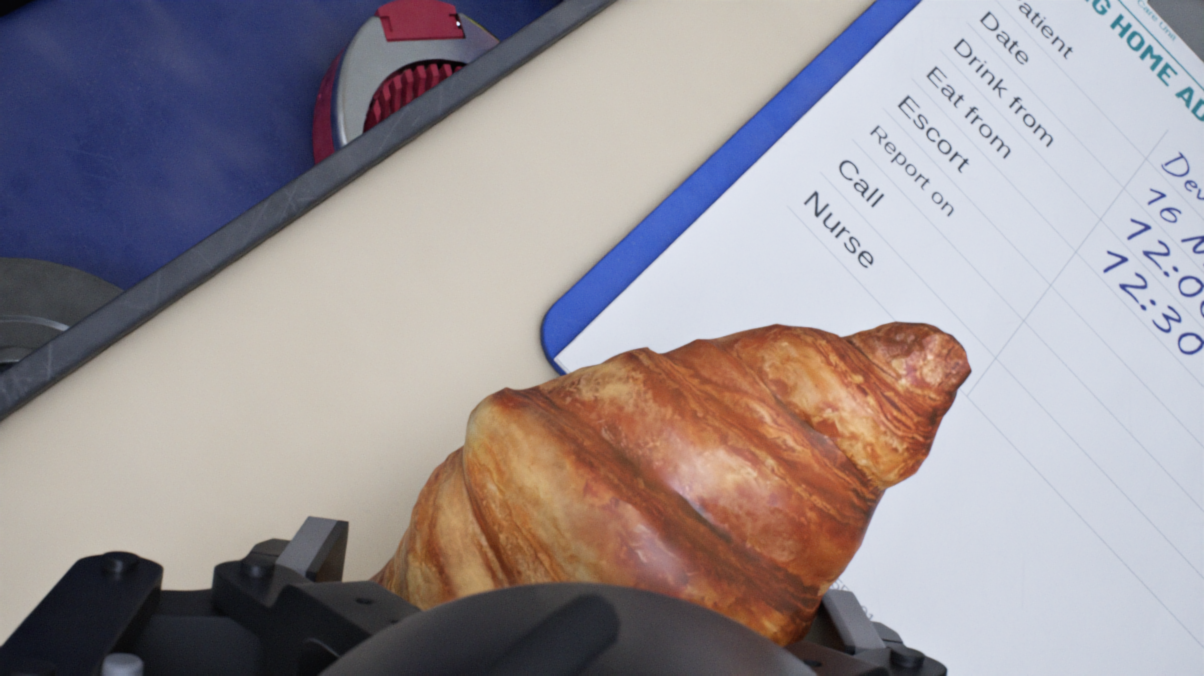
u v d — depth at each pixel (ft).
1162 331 1.690
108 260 1.872
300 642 0.712
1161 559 1.557
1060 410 1.582
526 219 1.424
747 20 1.641
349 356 1.296
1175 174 1.804
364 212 1.357
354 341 1.303
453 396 1.321
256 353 1.263
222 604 0.771
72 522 1.150
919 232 1.600
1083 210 1.715
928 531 1.452
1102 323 1.657
